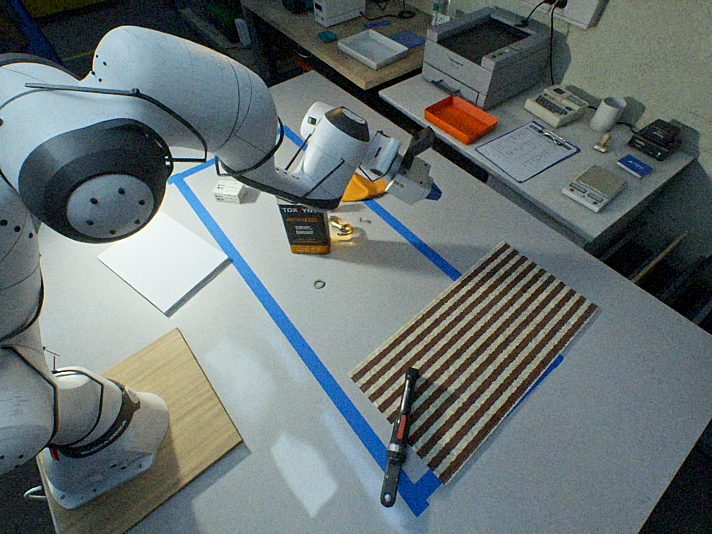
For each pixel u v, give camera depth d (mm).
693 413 741
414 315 877
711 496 1317
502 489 670
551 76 1497
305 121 666
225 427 723
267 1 1997
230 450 706
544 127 1385
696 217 1373
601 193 1144
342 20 1814
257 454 708
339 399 766
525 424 733
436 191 747
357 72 1546
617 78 1351
